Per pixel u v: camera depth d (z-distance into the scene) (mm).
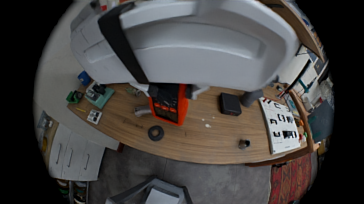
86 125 409
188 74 66
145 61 56
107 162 753
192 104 292
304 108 305
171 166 877
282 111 292
